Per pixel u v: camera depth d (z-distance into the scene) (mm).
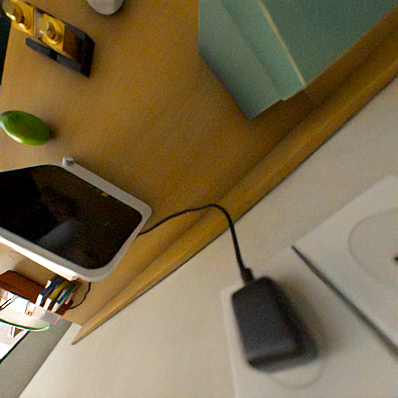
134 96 179
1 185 120
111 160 220
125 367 150
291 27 69
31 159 218
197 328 115
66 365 372
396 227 53
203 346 98
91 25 143
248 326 60
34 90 172
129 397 113
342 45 71
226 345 86
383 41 141
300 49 73
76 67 150
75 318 503
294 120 188
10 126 147
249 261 125
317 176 123
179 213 256
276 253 107
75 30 134
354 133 116
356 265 57
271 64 90
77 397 185
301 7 65
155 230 280
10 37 145
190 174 230
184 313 142
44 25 112
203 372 83
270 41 77
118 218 183
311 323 56
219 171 226
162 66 163
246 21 79
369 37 140
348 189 90
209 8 94
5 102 178
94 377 189
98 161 220
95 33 146
